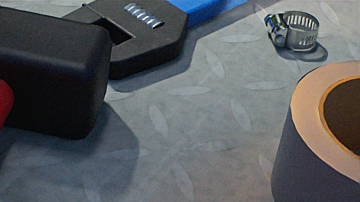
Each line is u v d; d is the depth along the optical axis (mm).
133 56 512
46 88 448
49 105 454
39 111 457
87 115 457
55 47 451
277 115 510
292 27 578
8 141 464
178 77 524
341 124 480
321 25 587
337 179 409
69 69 443
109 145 472
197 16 561
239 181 464
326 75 461
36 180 445
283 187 444
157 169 463
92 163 460
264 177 469
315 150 416
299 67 548
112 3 549
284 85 532
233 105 511
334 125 478
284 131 446
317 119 433
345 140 490
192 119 497
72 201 438
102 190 446
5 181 442
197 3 562
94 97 455
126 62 509
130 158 466
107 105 496
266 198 458
